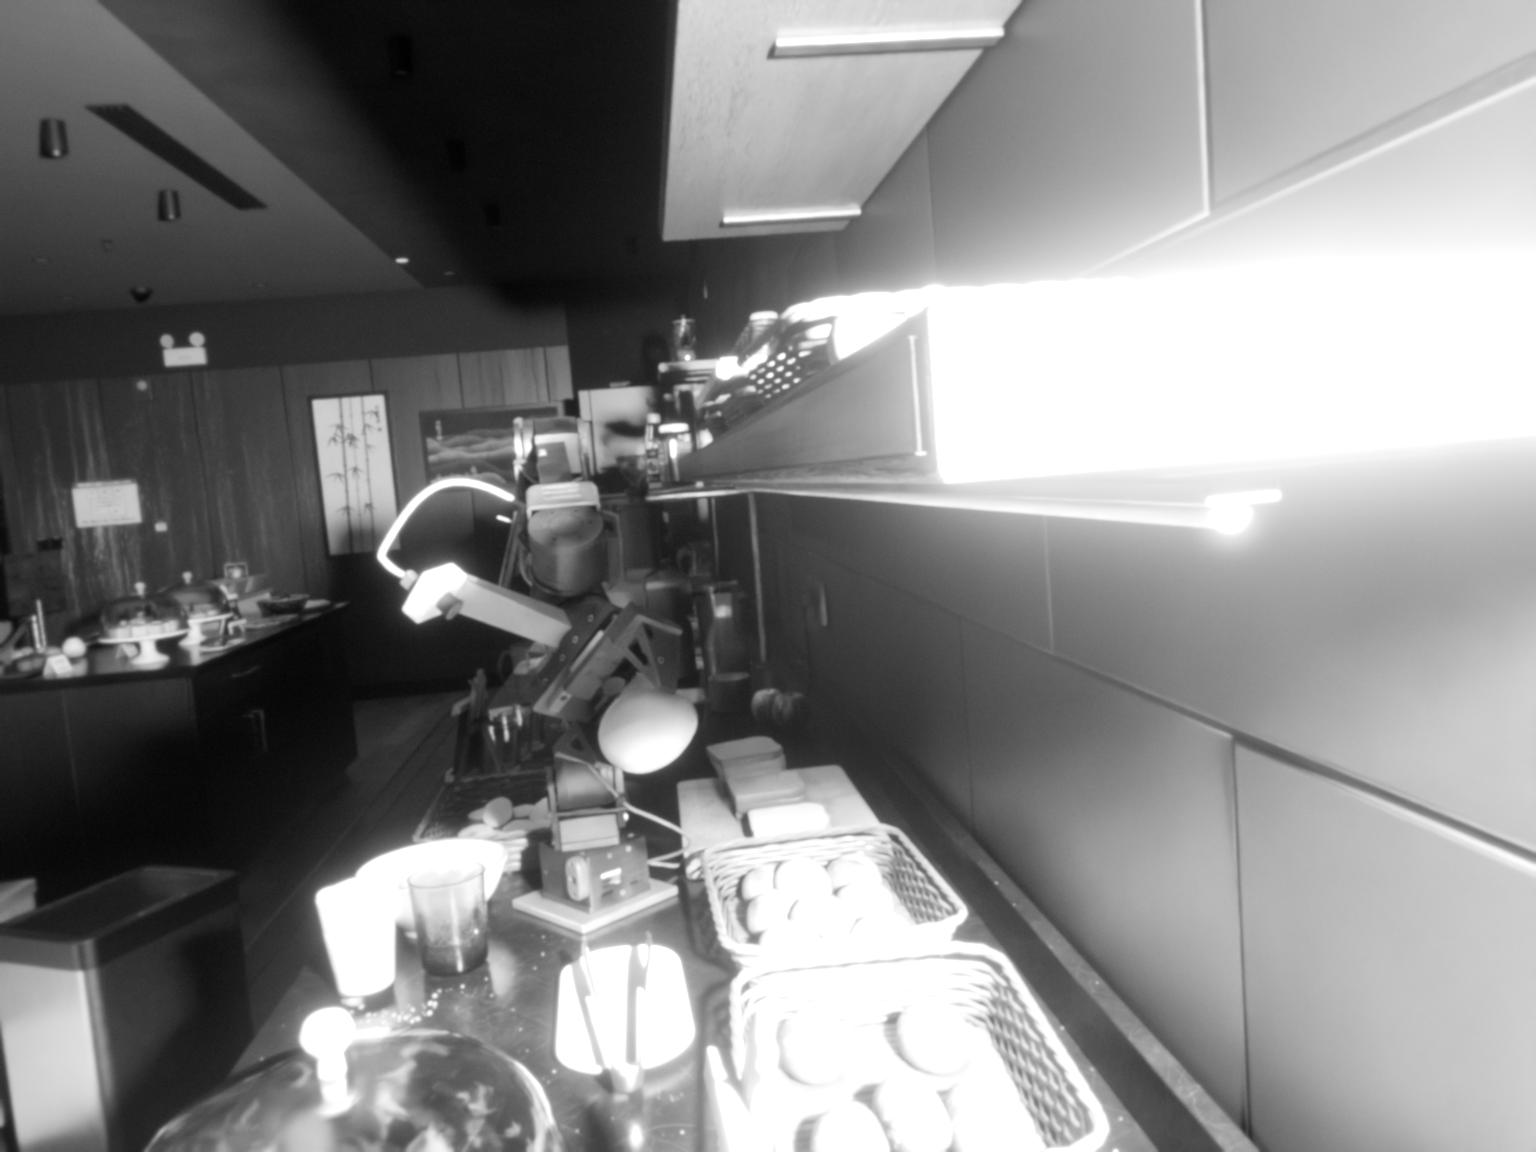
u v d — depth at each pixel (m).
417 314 7.930
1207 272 0.662
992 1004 1.014
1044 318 0.216
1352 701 0.560
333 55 3.708
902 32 0.944
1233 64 0.615
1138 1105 0.815
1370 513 0.533
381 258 6.838
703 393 2.322
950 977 0.996
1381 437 0.225
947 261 1.196
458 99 4.213
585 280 8.025
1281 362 0.222
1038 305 0.216
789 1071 0.903
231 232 5.914
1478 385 0.226
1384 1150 0.565
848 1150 0.748
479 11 3.462
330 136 4.514
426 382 7.975
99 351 7.743
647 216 6.316
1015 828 1.138
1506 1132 0.478
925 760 1.514
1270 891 0.652
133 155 4.550
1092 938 0.950
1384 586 0.527
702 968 1.138
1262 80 0.589
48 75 3.681
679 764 1.959
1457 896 0.495
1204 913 0.741
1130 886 0.859
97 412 7.775
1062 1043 0.938
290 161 4.795
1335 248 0.541
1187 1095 0.746
